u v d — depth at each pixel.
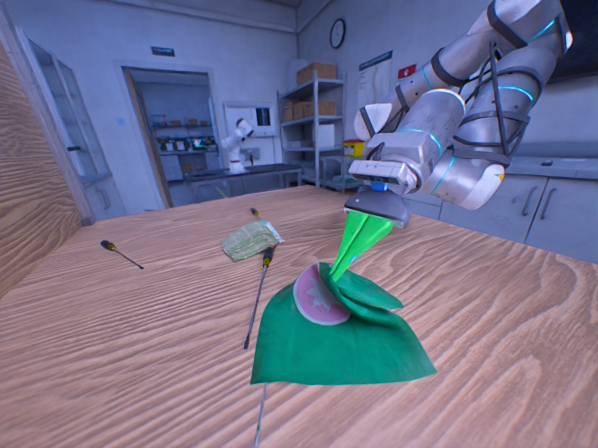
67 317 0.450
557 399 0.268
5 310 0.482
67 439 0.258
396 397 0.280
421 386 0.290
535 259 0.551
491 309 0.407
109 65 2.522
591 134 1.186
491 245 0.629
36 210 0.722
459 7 1.565
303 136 3.866
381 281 0.503
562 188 0.980
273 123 3.543
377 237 0.341
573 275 0.485
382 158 0.374
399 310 0.417
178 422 0.268
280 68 3.404
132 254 0.704
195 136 7.248
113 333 0.404
